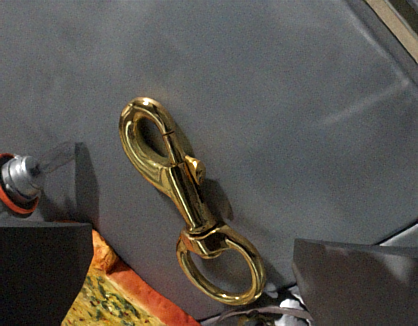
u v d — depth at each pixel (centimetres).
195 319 16.2
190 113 12.9
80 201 15.7
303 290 9.3
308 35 11.3
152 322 15.2
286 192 12.8
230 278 14.6
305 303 9.1
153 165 12.8
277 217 13.2
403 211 12.0
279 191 12.9
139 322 15.6
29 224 6.4
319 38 11.2
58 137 15.0
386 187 11.9
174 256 15.1
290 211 13.0
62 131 14.8
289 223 13.1
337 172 12.2
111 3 12.5
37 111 15.0
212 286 13.9
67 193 15.9
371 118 11.5
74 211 16.1
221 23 11.8
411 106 11.1
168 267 15.4
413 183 11.7
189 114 12.9
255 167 12.8
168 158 13.1
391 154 11.6
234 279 14.6
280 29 11.4
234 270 14.4
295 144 12.2
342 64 11.2
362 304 6.8
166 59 12.6
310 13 11.1
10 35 14.3
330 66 11.3
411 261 5.7
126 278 15.5
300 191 12.7
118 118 13.7
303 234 13.1
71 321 18.0
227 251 14.2
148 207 14.6
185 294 15.7
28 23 13.8
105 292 15.5
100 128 14.1
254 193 13.1
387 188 11.9
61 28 13.4
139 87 13.1
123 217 15.2
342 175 12.2
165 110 12.6
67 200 16.0
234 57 12.0
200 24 11.9
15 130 15.8
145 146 13.2
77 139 14.7
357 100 11.4
